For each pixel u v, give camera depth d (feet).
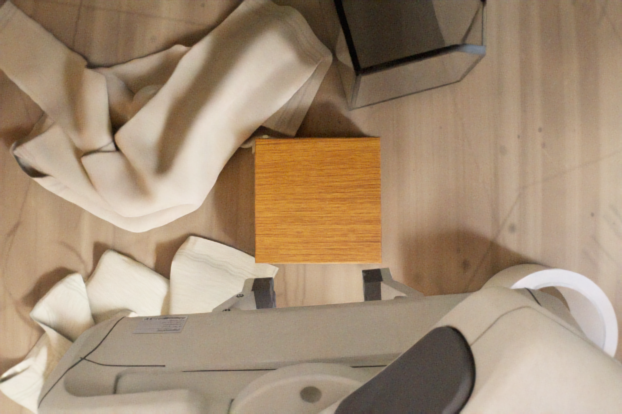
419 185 1.301
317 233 1.208
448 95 1.306
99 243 1.352
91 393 0.497
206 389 0.515
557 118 1.284
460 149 1.298
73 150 1.331
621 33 1.281
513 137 1.290
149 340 0.602
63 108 1.345
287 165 1.220
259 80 1.290
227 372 0.540
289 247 1.211
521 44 1.298
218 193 1.335
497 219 1.284
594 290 1.105
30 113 1.383
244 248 1.324
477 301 0.255
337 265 1.306
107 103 1.298
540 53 1.294
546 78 1.290
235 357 0.553
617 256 1.258
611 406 0.214
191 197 1.228
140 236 1.345
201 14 1.360
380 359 0.533
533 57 1.295
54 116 1.334
